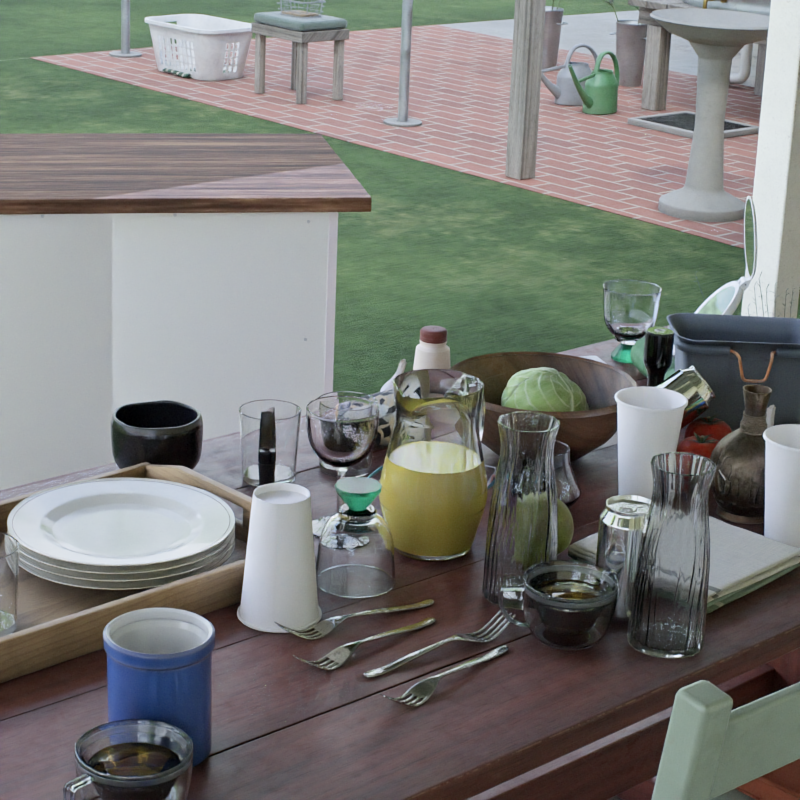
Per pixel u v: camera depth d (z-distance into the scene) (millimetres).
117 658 1640
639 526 1978
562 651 1946
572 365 2570
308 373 3529
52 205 3300
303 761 1707
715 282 6286
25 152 3660
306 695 1828
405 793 1662
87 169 3537
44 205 3297
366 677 1870
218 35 9503
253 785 1662
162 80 9563
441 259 6396
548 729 1786
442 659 1916
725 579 2080
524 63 7519
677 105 9588
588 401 2546
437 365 2636
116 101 8957
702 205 7130
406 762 1714
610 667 1916
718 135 7134
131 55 10226
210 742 1705
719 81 7057
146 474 2268
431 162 7913
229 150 3763
